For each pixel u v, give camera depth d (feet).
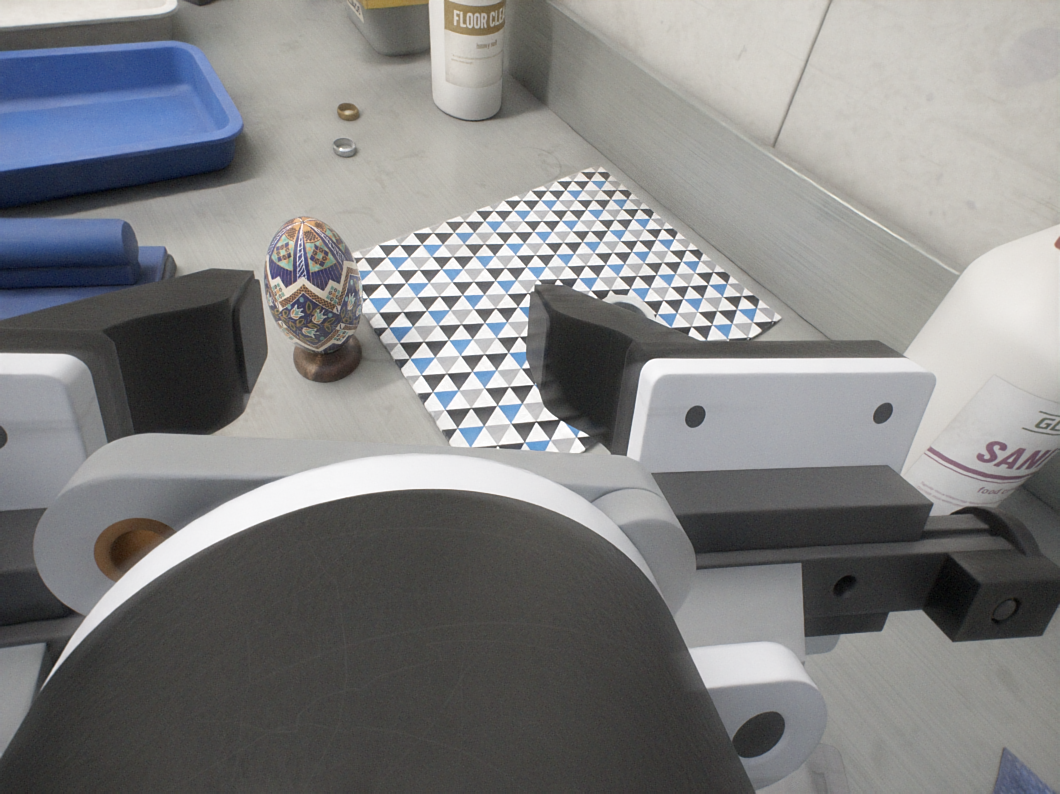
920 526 0.269
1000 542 0.279
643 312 1.482
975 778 1.000
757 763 0.205
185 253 1.532
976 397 1.005
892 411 0.274
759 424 0.261
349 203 1.750
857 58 1.404
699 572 0.240
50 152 1.690
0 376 0.188
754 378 0.251
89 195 1.619
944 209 1.362
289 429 1.244
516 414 1.320
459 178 1.907
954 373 1.025
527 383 1.382
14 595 0.189
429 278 1.571
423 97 2.200
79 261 1.280
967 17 1.232
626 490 0.182
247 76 2.111
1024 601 0.265
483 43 1.983
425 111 2.140
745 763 0.204
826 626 0.284
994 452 1.034
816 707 0.200
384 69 2.289
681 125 1.788
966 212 1.333
